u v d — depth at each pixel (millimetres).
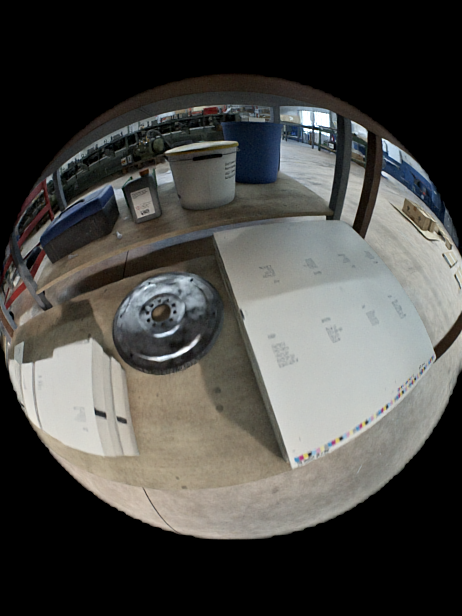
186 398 344
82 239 601
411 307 329
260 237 468
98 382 246
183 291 478
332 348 295
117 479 209
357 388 250
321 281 380
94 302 493
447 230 1875
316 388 260
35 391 226
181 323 426
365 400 235
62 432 157
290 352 298
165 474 244
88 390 217
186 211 676
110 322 450
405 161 2415
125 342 404
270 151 683
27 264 629
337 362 280
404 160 2432
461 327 157
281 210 654
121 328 425
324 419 230
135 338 407
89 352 255
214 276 522
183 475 246
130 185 520
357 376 261
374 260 422
